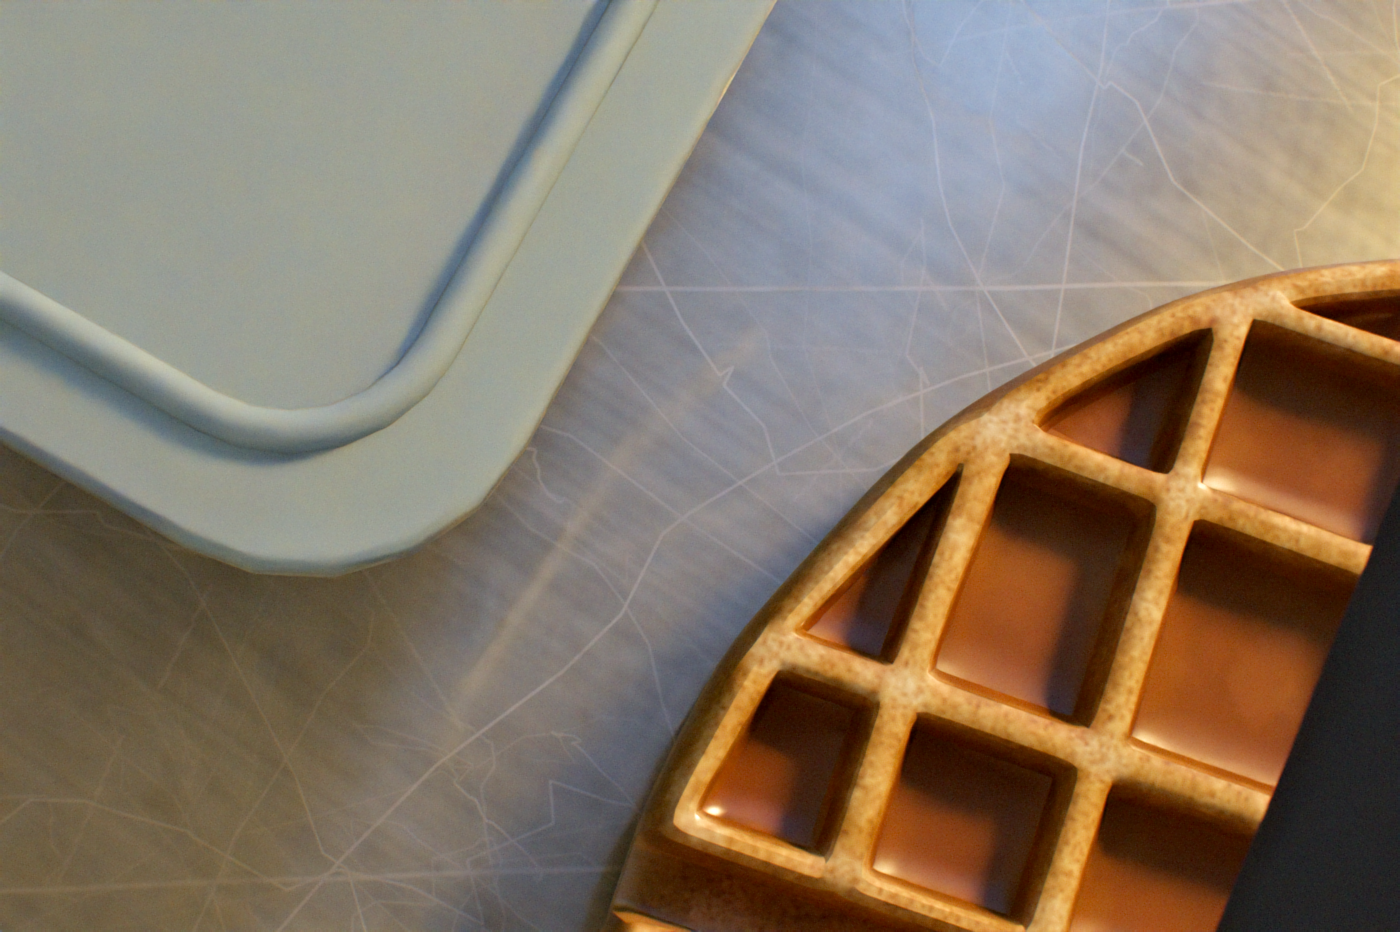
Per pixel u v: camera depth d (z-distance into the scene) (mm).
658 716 282
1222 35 300
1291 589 277
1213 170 297
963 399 290
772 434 288
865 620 273
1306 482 280
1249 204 297
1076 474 272
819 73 295
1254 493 279
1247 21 301
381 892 276
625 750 281
